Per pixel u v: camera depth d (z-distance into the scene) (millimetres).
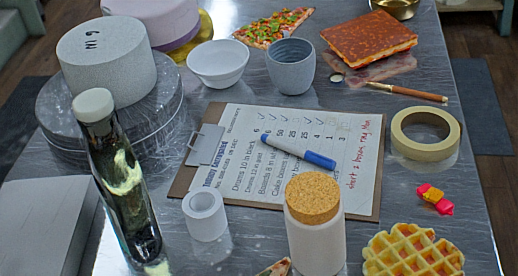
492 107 2234
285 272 745
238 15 1331
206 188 832
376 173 875
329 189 708
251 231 818
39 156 1010
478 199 815
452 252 734
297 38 1074
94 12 3316
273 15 1282
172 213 864
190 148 974
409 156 895
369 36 1128
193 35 1244
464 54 2544
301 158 920
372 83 1048
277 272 743
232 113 1034
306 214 682
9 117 2575
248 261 778
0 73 2897
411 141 894
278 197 859
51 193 863
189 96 1099
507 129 2131
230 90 1098
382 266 723
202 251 801
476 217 790
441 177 857
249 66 1156
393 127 924
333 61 1134
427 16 1226
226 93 1092
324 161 887
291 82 1029
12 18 3038
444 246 743
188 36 1230
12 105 2648
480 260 736
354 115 988
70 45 976
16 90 2746
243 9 1351
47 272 746
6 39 2981
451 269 707
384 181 864
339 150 924
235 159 937
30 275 745
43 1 3520
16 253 778
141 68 968
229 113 1035
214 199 812
